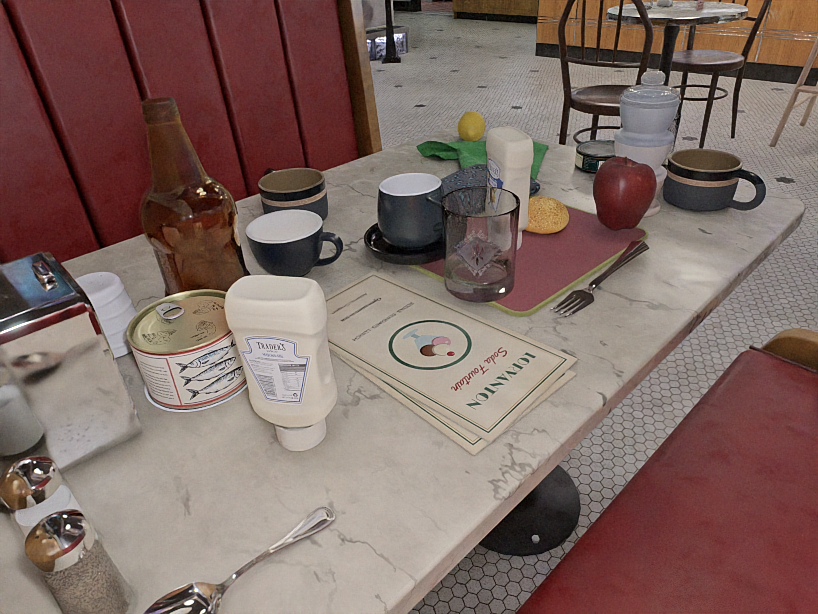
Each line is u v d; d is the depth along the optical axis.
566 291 0.661
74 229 1.162
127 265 0.776
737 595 0.647
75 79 1.087
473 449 0.468
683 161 0.869
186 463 0.474
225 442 0.492
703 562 0.682
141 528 0.424
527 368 0.548
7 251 1.093
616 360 0.555
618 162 0.751
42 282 0.440
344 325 0.624
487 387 0.528
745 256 0.709
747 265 0.696
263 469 0.465
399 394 0.529
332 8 1.411
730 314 1.892
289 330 0.408
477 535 0.420
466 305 0.650
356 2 1.413
